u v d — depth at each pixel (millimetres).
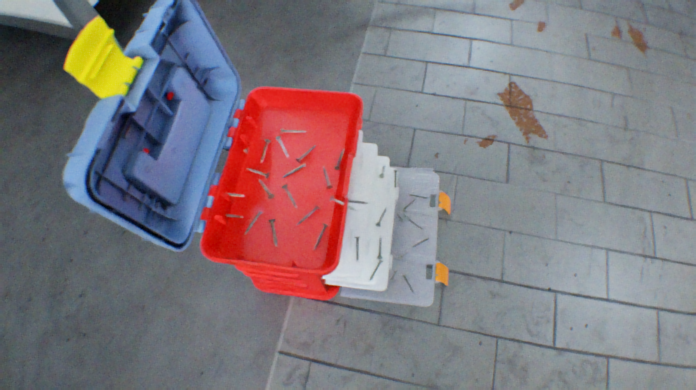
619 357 575
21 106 896
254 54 909
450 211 705
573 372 572
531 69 845
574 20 913
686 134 751
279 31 939
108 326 643
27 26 748
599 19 913
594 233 670
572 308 616
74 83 914
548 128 773
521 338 601
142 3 1037
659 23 906
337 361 603
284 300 650
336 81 856
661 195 694
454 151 761
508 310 622
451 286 646
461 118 794
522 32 898
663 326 589
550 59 857
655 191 698
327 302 645
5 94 924
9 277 692
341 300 645
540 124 778
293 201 513
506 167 739
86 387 598
